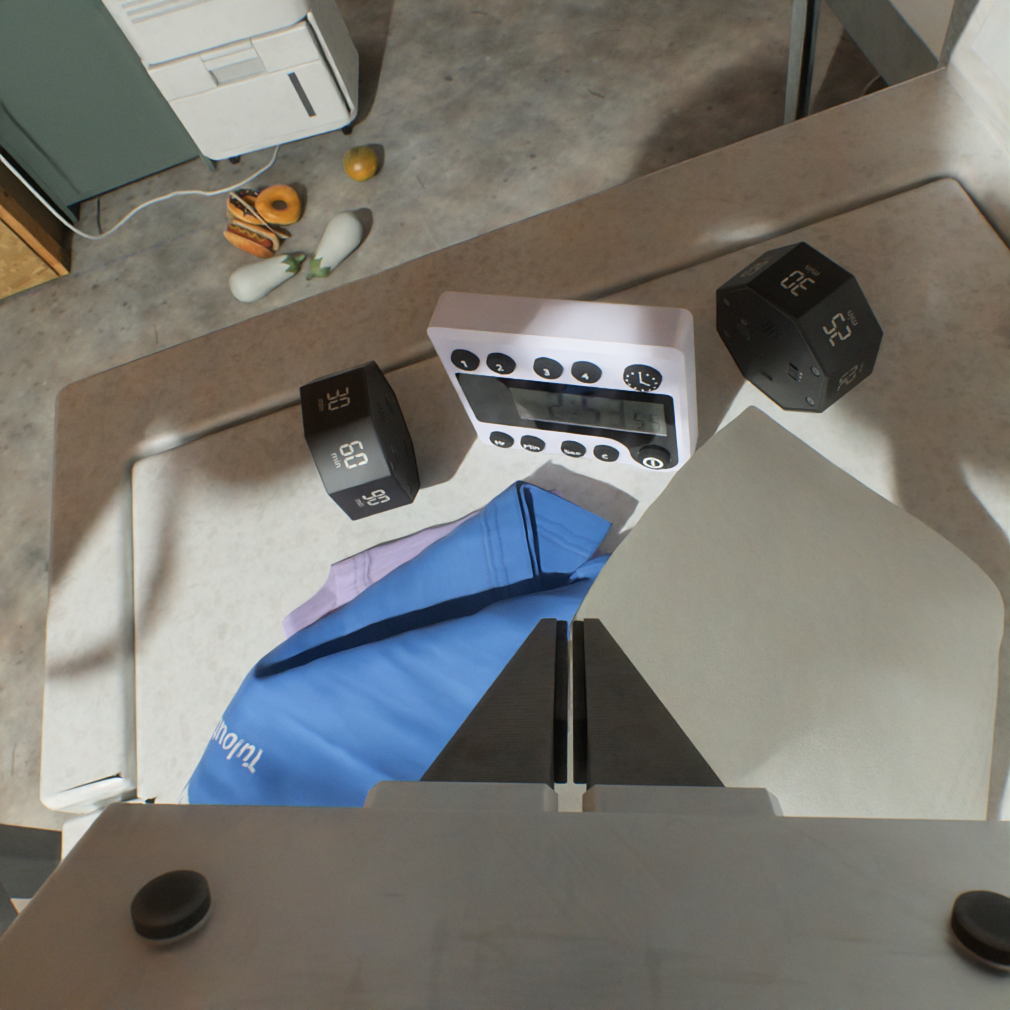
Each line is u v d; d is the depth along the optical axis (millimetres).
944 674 249
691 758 105
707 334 405
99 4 1676
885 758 217
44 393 1838
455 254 467
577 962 62
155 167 2007
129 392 478
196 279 1889
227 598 401
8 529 1686
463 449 408
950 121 429
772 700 195
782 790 191
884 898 67
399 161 1908
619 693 122
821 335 322
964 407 358
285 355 463
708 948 63
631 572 165
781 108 1710
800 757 197
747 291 335
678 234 437
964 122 426
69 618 418
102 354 1850
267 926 66
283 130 1905
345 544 400
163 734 377
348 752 330
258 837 75
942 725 237
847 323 324
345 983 60
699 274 422
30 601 1592
